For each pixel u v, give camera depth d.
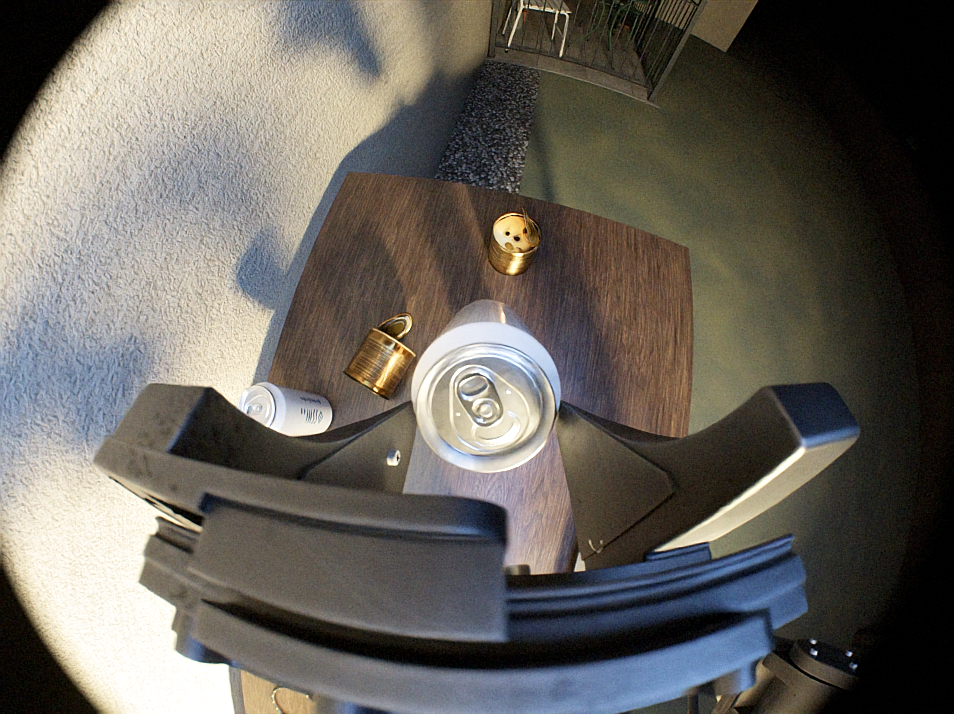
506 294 0.517
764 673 0.087
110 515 0.201
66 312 0.144
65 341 0.148
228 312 0.408
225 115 0.263
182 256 0.289
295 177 0.470
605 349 0.504
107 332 0.201
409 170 1.069
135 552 0.230
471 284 0.519
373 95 0.610
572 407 0.121
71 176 0.107
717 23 1.956
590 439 0.096
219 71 0.214
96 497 0.184
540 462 0.466
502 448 0.127
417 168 1.154
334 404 0.473
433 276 0.520
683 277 0.540
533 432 0.124
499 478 0.460
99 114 0.105
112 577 0.180
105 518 0.192
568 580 0.057
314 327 0.497
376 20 0.452
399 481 0.119
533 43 1.828
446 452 0.127
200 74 0.192
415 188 0.557
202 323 0.356
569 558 0.436
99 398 0.197
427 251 0.529
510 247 0.461
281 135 0.387
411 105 0.860
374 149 0.736
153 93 0.150
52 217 0.103
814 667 0.053
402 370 0.438
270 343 0.544
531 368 0.118
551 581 0.057
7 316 0.078
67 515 0.138
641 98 1.720
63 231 0.120
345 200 0.549
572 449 0.116
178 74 0.164
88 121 0.097
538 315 0.512
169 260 0.270
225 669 0.366
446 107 1.259
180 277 0.296
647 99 1.720
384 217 0.541
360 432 0.086
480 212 0.548
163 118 0.180
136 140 0.162
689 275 0.542
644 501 0.060
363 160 0.701
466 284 0.518
